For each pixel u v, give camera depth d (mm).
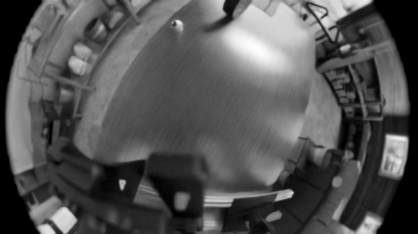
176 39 320
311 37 414
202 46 331
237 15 326
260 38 359
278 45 371
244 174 357
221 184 348
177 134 327
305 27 409
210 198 331
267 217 357
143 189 291
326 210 534
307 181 1022
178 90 325
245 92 352
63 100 596
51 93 527
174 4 1112
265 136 364
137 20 974
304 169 1041
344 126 1707
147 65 310
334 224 398
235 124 349
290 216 909
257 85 357
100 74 1014
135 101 309
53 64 383
